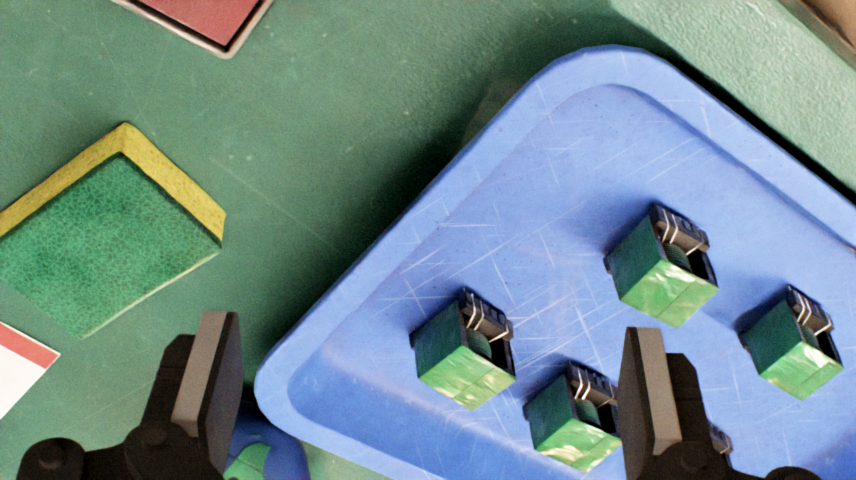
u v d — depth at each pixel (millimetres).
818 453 608
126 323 508
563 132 459
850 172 486
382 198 475
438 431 554
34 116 435
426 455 546
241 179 463
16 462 564
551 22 428
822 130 470
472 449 563
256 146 454
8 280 456
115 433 555
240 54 426
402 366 536
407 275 501
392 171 467
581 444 527
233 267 492
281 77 434
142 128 443
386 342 525
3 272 453
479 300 504
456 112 451
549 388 537
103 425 551
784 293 527
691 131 458
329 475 587
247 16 408
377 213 480
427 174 469
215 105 440
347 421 526
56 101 432
